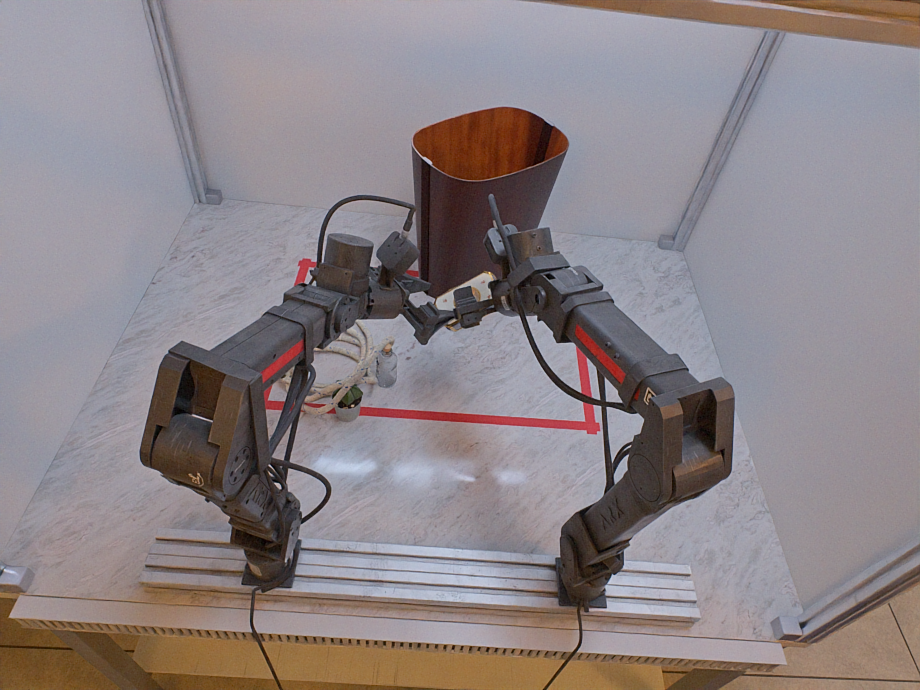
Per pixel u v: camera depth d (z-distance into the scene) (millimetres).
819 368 968
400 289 885
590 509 771
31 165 880
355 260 801
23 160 862
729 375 1252
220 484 555
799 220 1057
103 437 1033
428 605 888
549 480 1065
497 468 1071
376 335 1250
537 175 1154
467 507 1015
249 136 1375
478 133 1278
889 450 809
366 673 1358
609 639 900
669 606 898
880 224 863
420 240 1260
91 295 1065
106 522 937
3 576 845
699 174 1415
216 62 1254
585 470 1086
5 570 851
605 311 691
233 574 872
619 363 635
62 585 871
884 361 832
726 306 1291
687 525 1034
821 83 1029
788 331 1060
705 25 1177
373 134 1363
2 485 879
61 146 945
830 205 977
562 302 731
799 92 1092
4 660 1503
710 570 985
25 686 1472
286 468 743
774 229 1133
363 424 1103
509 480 1057
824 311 968
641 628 913
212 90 1298
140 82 1168
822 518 930
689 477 591
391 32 1202
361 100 1306
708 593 959
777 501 1048
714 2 276
